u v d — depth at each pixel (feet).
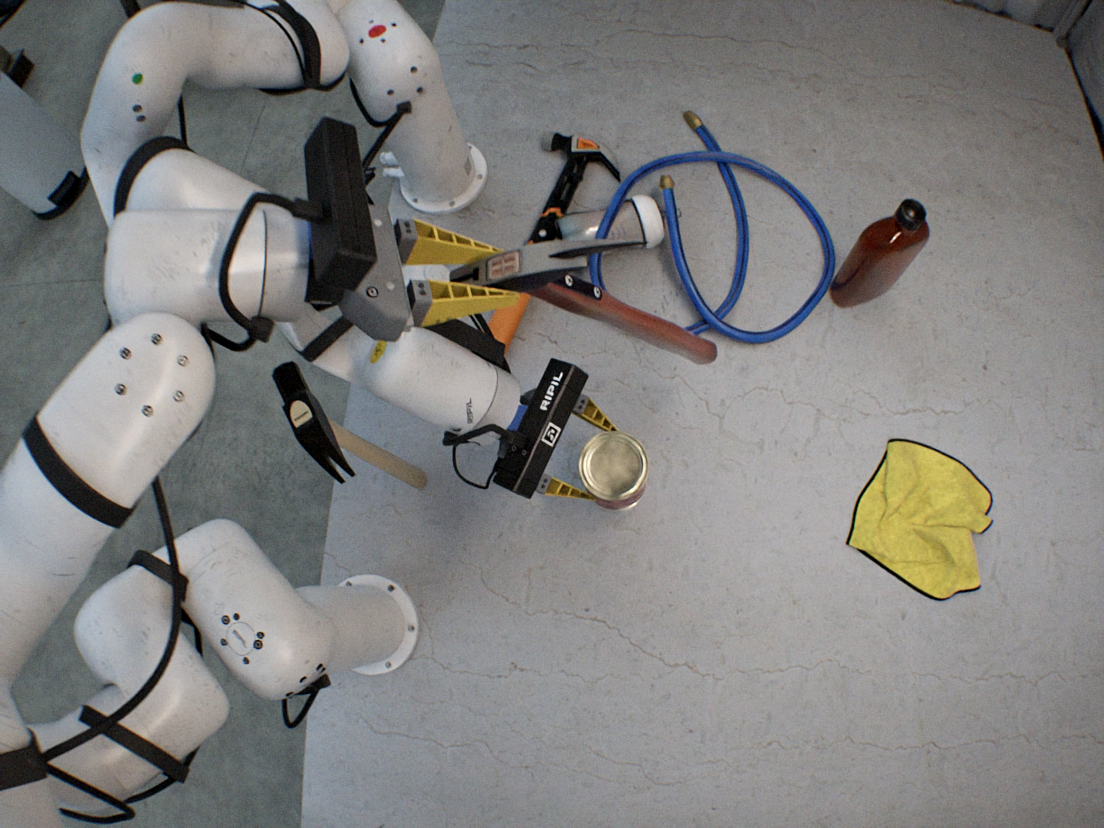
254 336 1.387
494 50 3.288
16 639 1.044
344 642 2.045
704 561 2.626
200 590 1.748
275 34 1.817
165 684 1.523
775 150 2.985
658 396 2.788
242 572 1.797
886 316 2.756
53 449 0.968
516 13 3.340
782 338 2.785
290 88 2.047
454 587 2.707
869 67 3.052
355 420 2.906
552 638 2.623
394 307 1.453
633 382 2.812
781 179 2.893
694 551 2.639
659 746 2.483
